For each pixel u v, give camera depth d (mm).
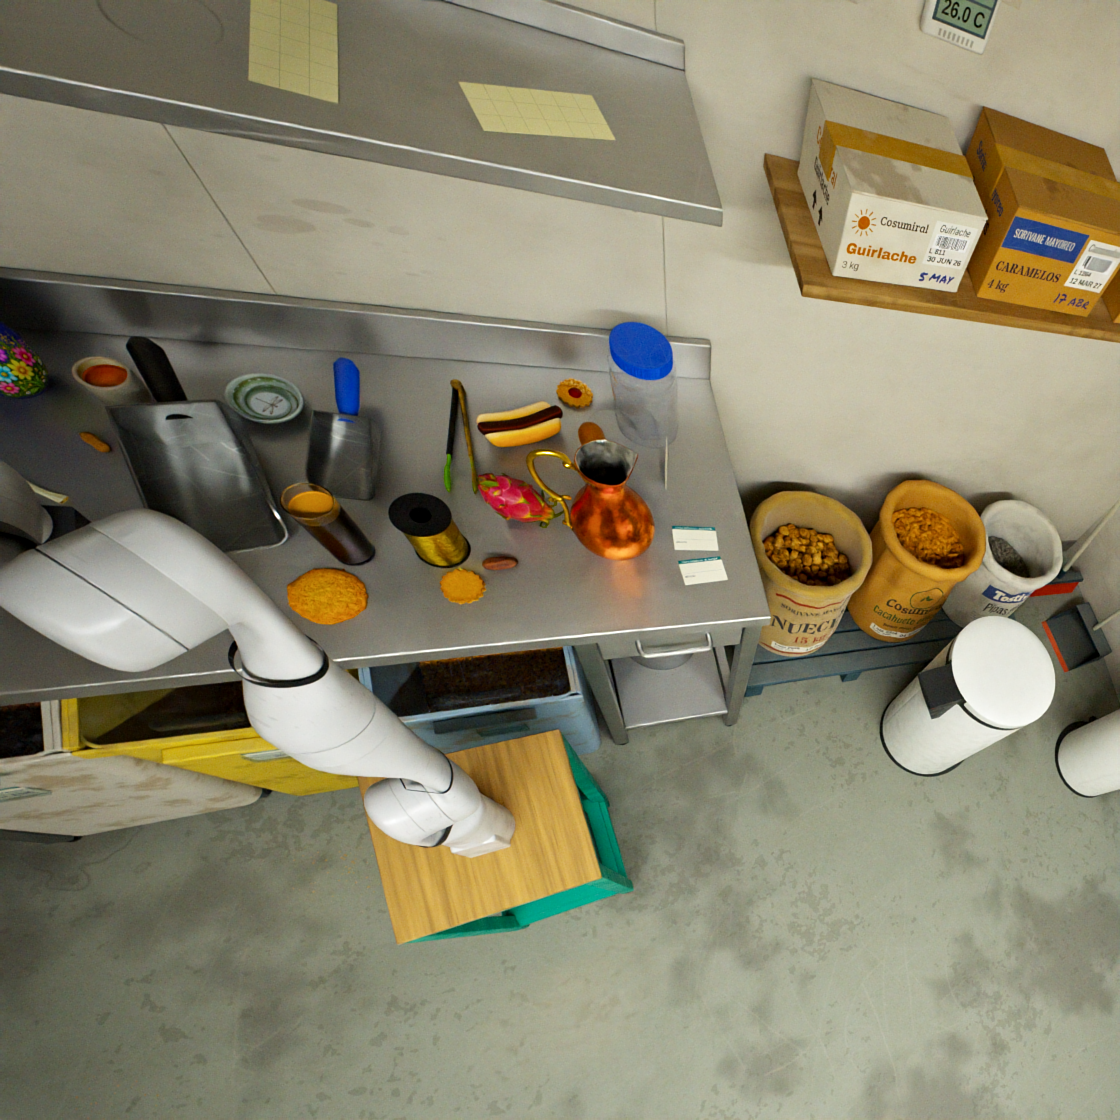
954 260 1002
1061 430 1946
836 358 1413
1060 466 2155
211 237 879
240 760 1180
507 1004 1617
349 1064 1468
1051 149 1020
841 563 1839
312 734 581
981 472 2047
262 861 1501
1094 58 980
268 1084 1407
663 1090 1704
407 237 947
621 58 806
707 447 1297
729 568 1244
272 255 920
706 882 1888
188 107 584
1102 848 2521
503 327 1102
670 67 836
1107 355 1668
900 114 931
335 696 578
